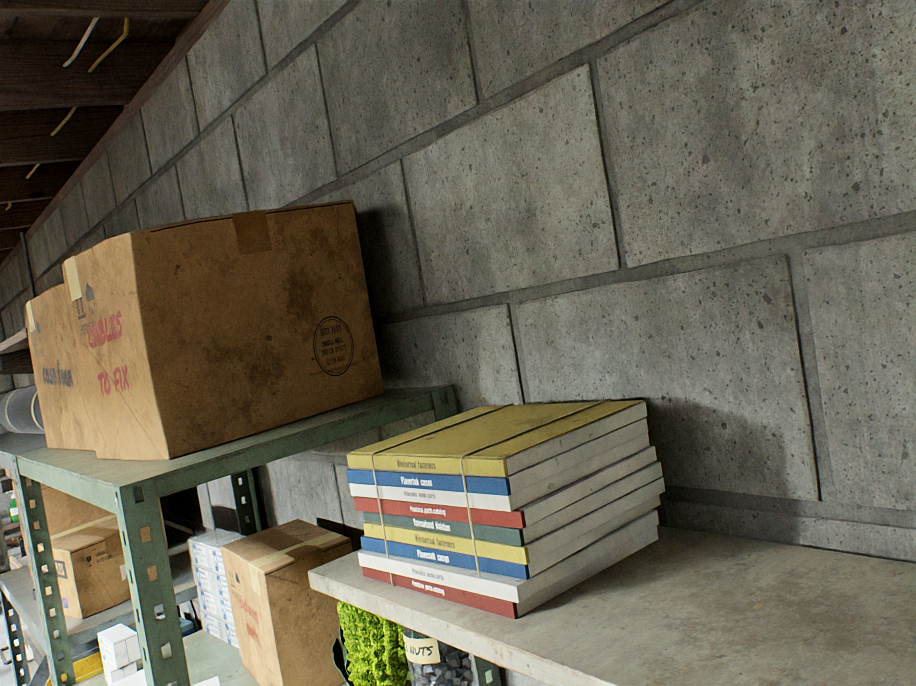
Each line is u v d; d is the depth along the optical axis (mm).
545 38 946
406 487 857
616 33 868
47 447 1682
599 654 649
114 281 1095
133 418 1113
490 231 1083
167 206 2154
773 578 715
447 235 1163
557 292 1005
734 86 760
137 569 939
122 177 2447
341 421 1092
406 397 1159
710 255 817
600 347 953
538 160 987
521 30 976
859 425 715
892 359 683
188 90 1894
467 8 1057
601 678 612
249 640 1523
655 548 845
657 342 882
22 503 1676
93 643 2531
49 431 1616
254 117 1627
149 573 1927
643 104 847
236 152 1730
